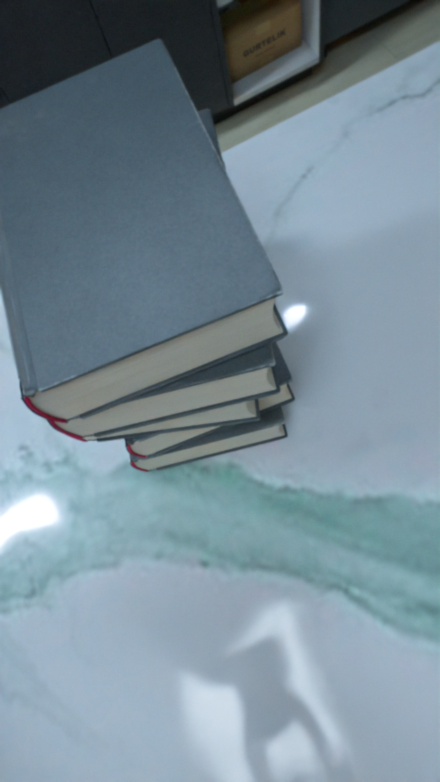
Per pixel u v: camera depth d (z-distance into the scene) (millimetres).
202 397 357
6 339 649
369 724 430
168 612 494
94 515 543
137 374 306
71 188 328
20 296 305
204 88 1469
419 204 600
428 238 582
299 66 1545
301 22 1543
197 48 1359
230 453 538
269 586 484
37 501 562
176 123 330
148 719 464
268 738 441
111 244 305
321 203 628
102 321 287
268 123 1631
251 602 482
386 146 639
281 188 648
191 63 1388
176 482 539
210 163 312
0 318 663
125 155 329
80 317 291
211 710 457
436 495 484
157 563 513
